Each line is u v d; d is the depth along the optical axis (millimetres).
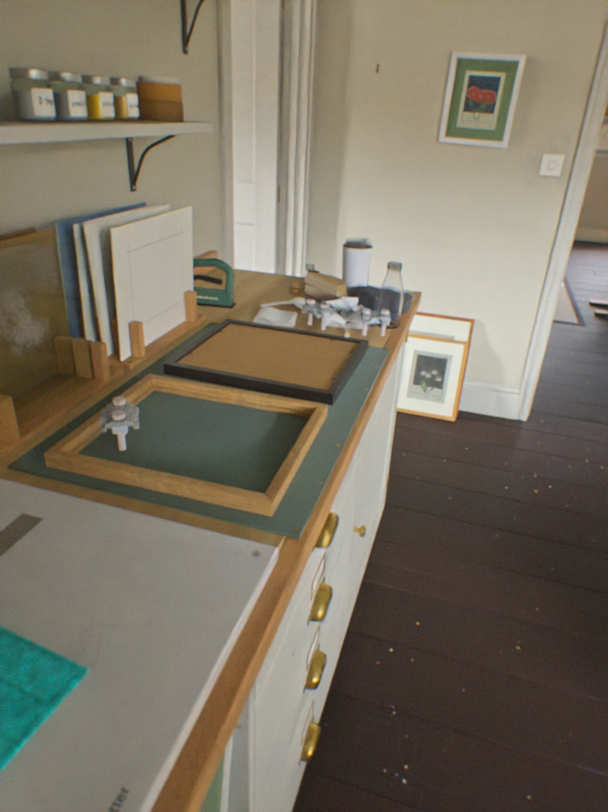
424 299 2812
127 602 577
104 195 1285
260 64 2455
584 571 1952
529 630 1717
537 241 2551
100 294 1088
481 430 2797
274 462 840
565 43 2223
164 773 437
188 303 1320
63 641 532
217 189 1815
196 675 507
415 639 1670
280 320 1395
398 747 1384
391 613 1752
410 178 2596
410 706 1480
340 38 2442
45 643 530
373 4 2355
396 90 2463
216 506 743
